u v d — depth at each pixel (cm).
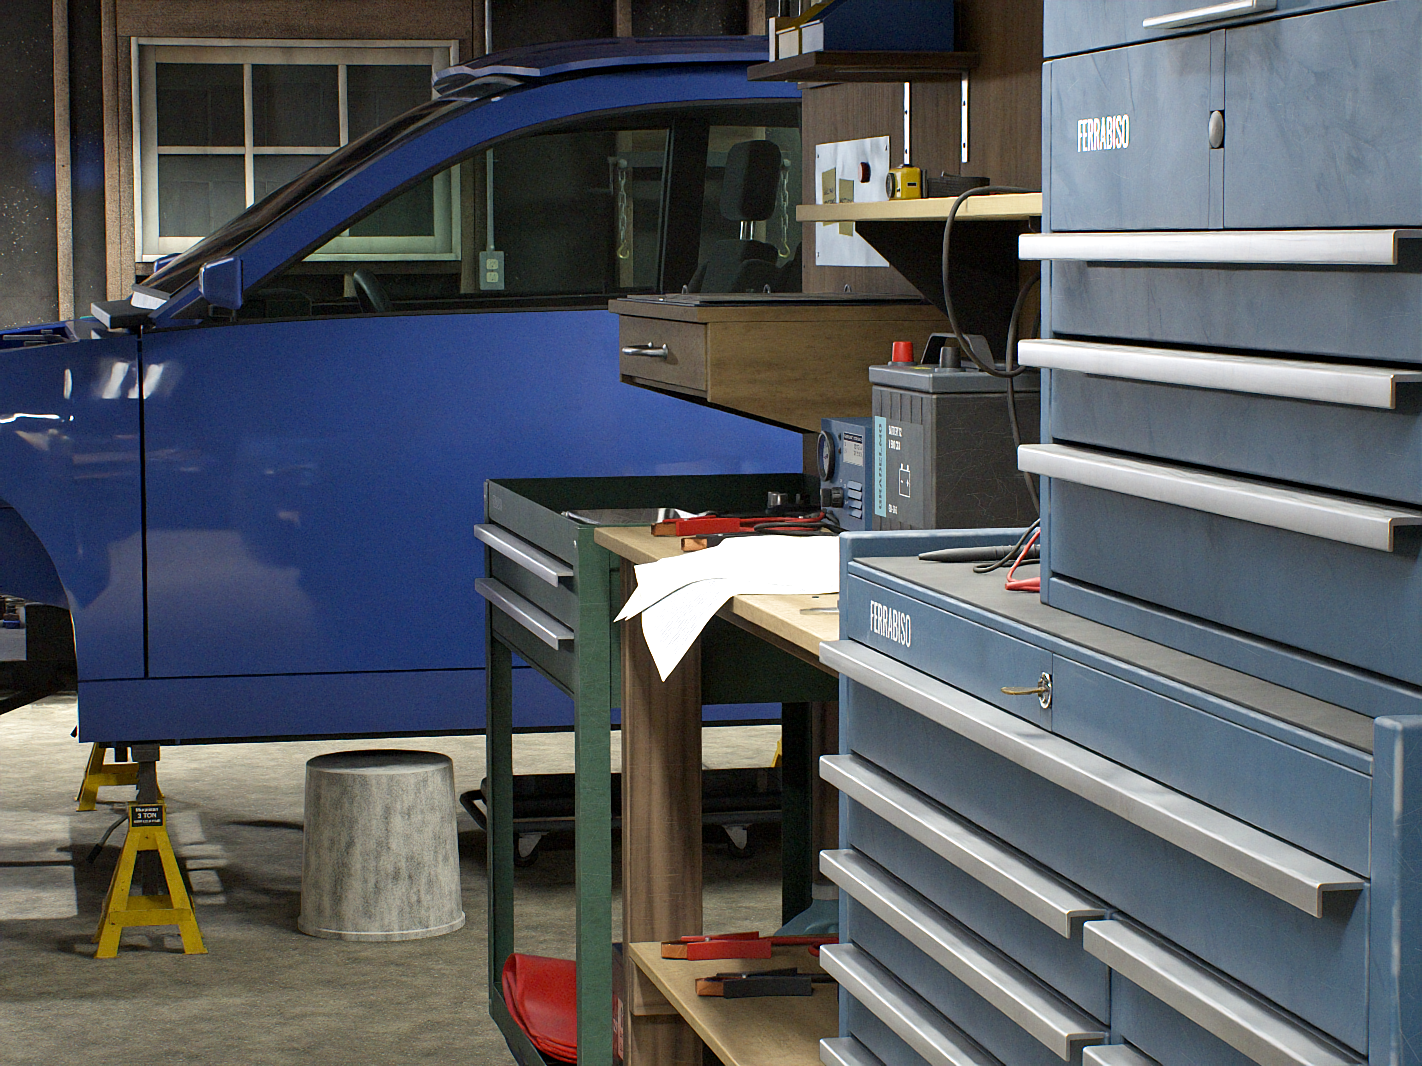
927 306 399.2
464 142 586.9
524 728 587.1
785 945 378.8
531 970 448.0
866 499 361.3
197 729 571.5
